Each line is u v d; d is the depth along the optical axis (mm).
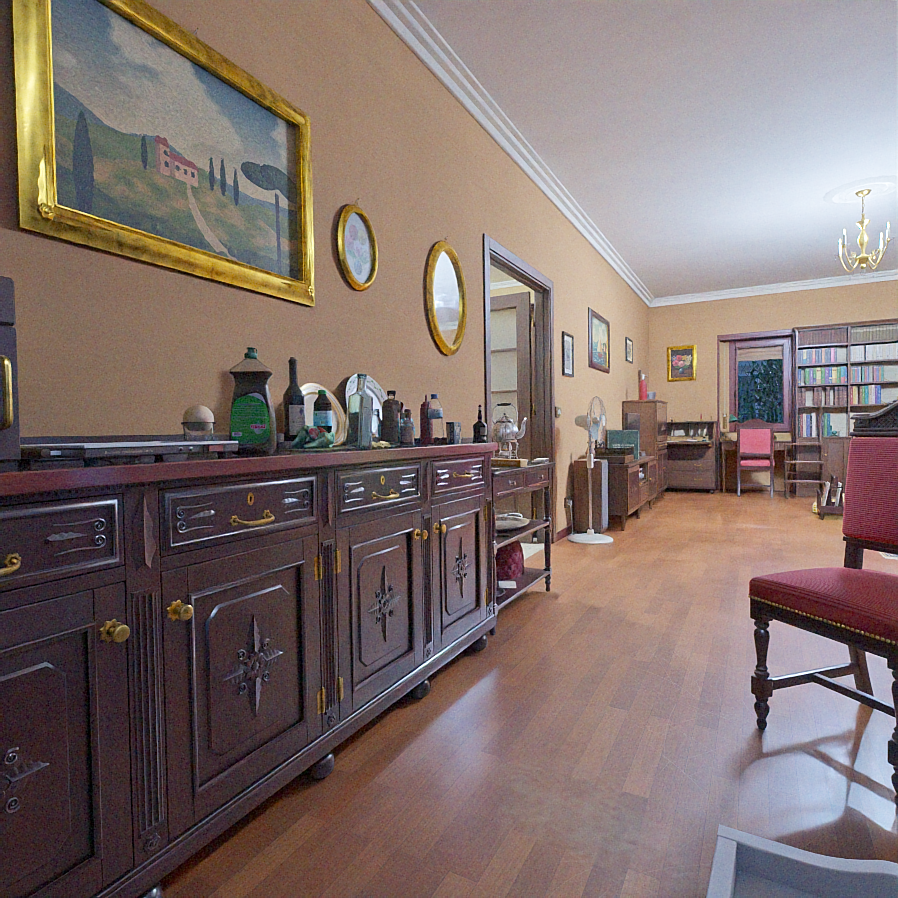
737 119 3728
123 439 1520
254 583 1345
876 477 1809
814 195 4979
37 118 1338
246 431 1432
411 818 1412
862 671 1919
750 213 5377
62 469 941
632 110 3603
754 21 2828
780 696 2018
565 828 1368
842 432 7807
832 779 1541
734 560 4079
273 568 1387
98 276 1496
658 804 1450
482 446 2366
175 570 1154
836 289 7807
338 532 1601
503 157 3874
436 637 2087
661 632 2667
